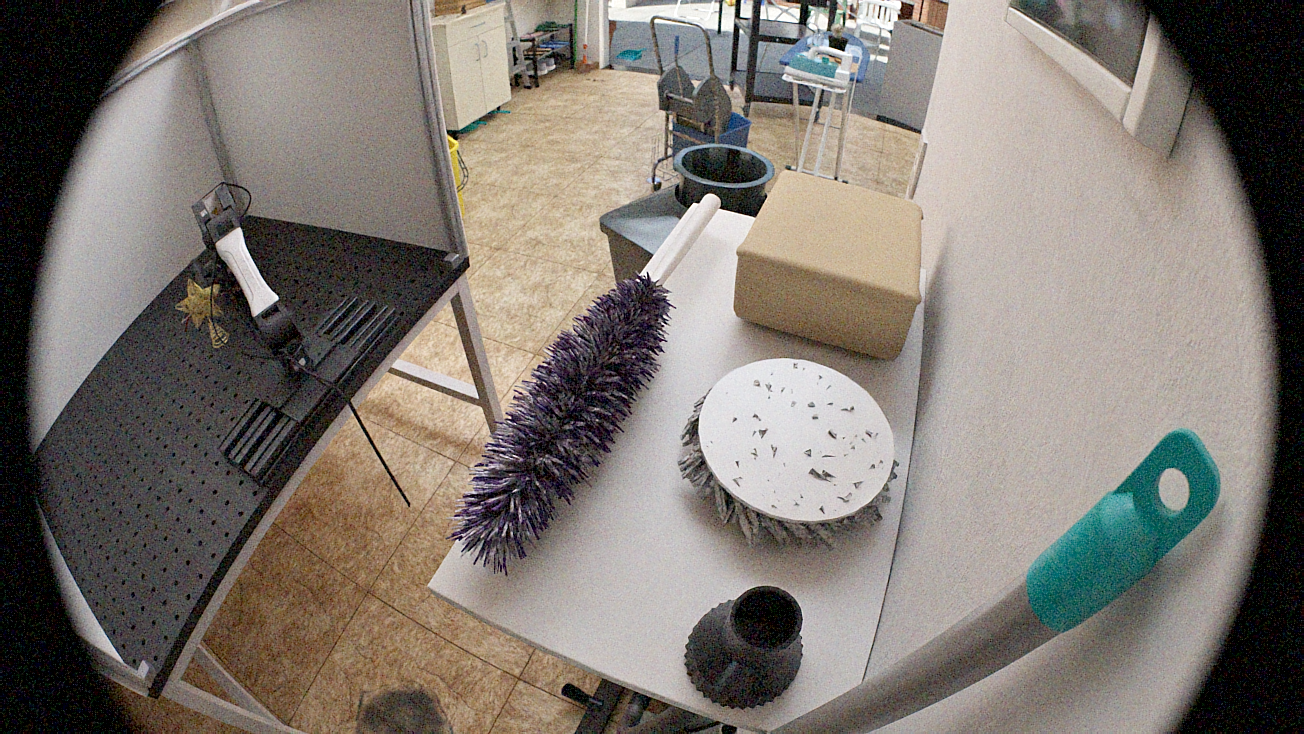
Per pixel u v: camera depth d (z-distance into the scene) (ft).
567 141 11.057
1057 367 0.645
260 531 2.834
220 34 3.217
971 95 1.617
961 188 1.618
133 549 2.392
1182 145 0.330
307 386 3.180
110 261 3.420
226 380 3.404
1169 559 0.285
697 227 1.905
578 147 10.838
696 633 1.070
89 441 2.910
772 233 1.626
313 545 5.052
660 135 11.271
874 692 0.603
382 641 4.466
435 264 4.244
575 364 1.410
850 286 1.486
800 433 1.336
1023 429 0.722
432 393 6.470
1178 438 0.266
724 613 1.054
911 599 0.991
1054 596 0.354
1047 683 0.398
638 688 1.062
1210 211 0.288
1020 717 0.414
